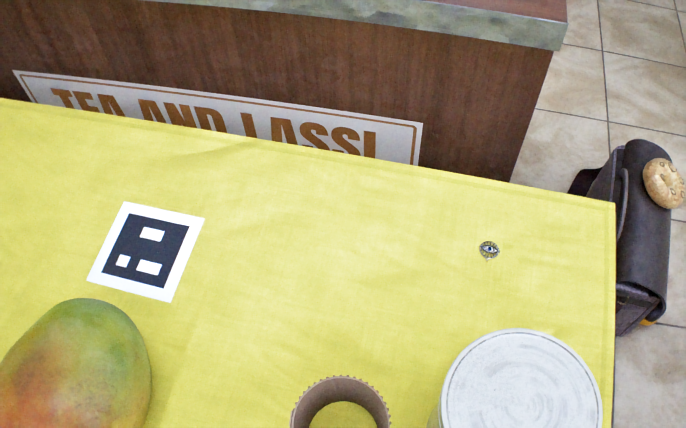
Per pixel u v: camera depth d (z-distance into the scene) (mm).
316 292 550
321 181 616
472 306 540
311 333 528
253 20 644
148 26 681
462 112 704
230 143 644
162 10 654
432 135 753
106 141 649
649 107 1664
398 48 638
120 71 765
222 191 611
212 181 618
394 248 573
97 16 681
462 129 730
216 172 624
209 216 595
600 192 1310
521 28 553
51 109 678
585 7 1905
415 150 785
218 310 540
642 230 1124
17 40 745
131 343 443
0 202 607
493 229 583
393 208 597
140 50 721
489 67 633
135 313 539
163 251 573
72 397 388
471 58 628
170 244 577
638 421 1188
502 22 552
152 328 531
